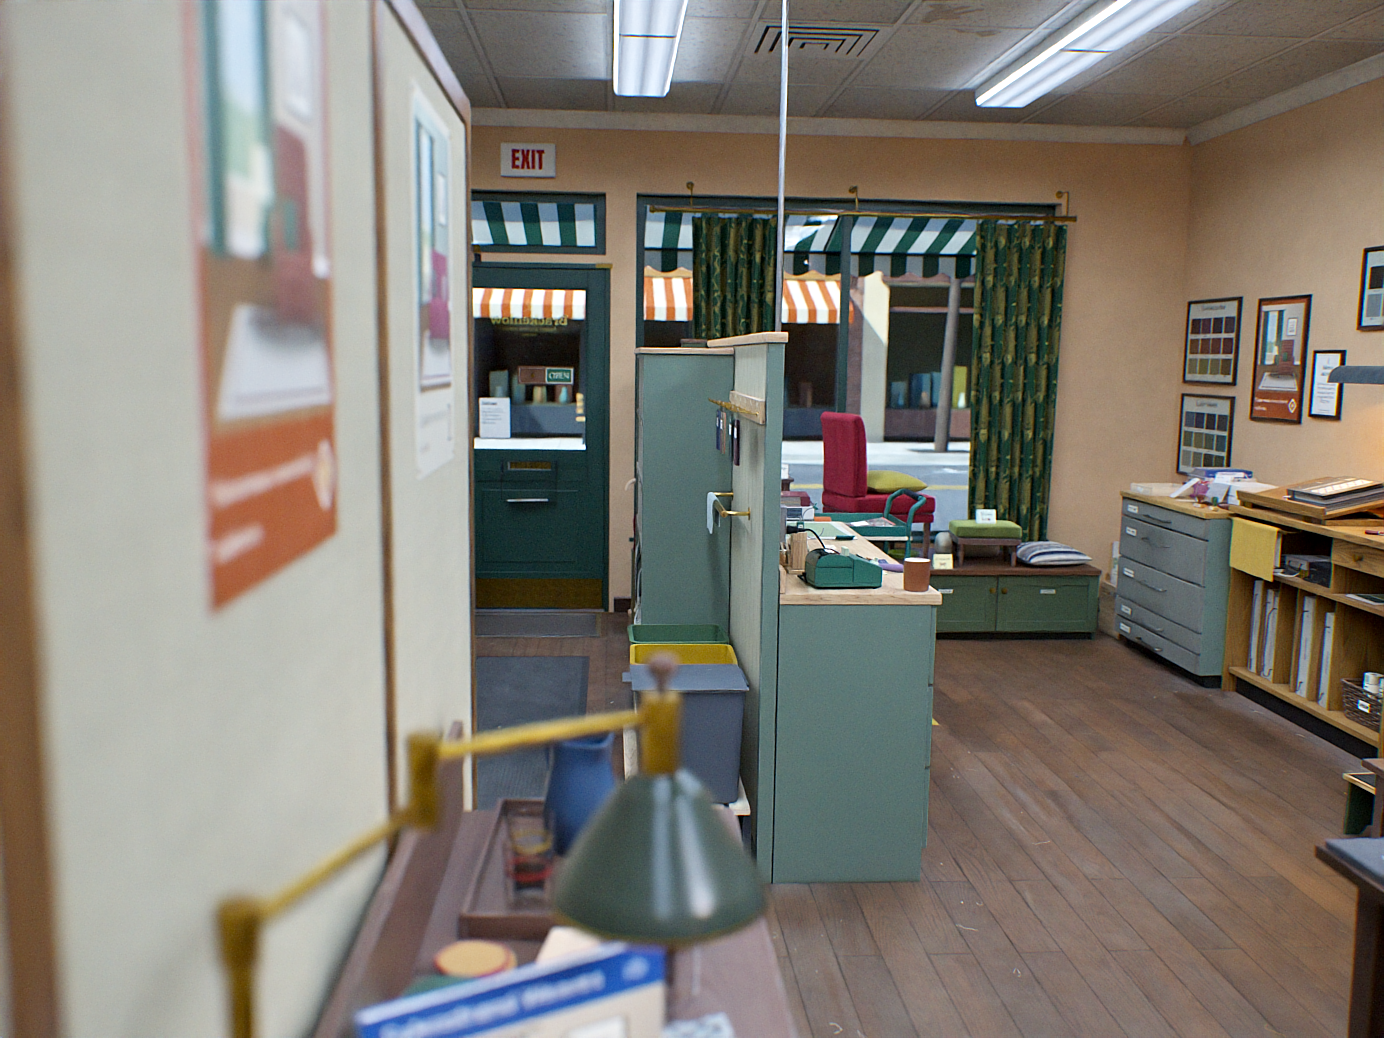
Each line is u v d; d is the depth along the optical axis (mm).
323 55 1148
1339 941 3454
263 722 964
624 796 975
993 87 6215
